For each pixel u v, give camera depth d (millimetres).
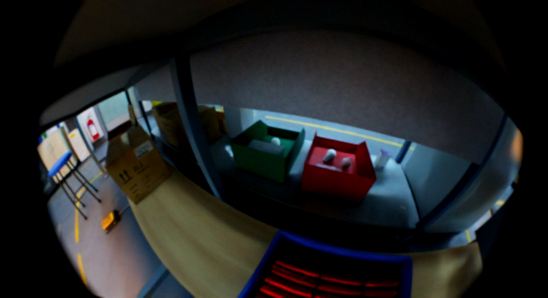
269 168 603
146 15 58
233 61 290
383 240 402
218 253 276
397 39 78
